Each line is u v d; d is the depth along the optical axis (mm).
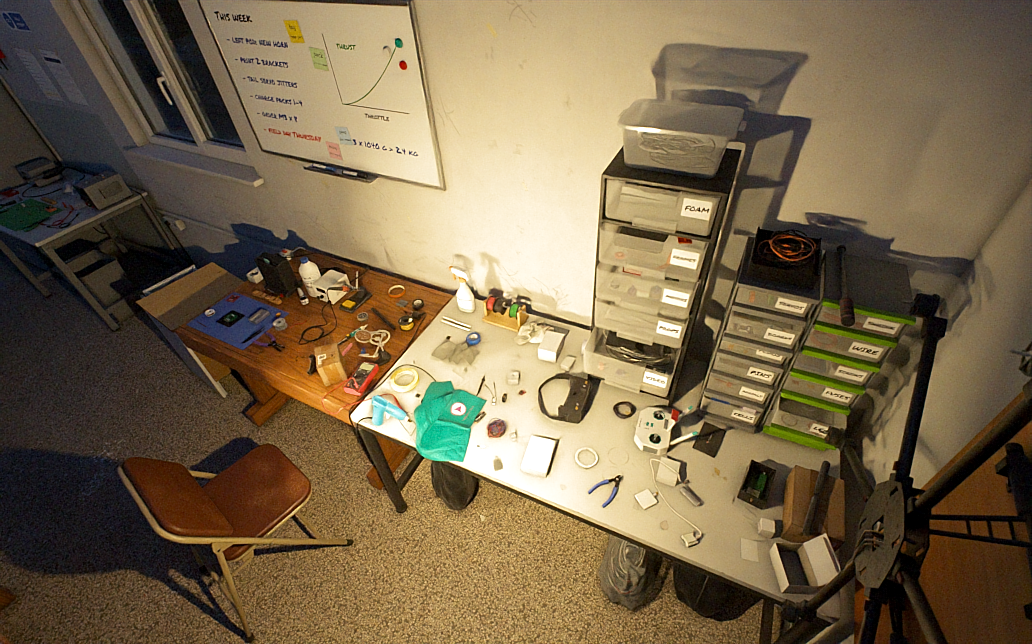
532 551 2131
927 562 987
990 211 1210
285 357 2084
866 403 1725
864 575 859
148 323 3430
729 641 1846
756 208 1475
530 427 1717
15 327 3476
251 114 2282
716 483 1525
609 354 1675
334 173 2174
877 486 921
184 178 2981
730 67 1276
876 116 1197
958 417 1123
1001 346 1044
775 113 1294
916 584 723
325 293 2291
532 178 1786
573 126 1584
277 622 1977
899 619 993
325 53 1852
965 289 1284
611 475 1564
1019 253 1087
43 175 3372
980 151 1147
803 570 1317
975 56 1051
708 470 1559
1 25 2855
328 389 1937
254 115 2276
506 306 2089
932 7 1035
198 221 3250
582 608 1955
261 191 2675
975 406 1070
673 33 1288
